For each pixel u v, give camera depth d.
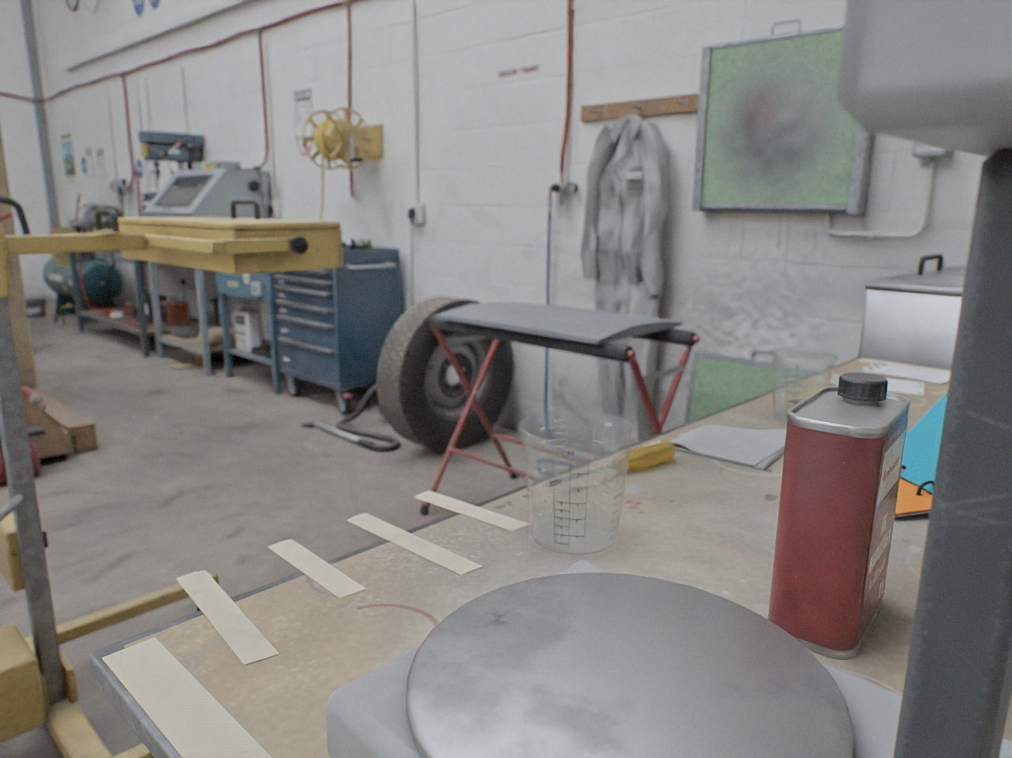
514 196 3.756
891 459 0.521
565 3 3.351
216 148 5.917
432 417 3.528
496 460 3.573
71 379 5.132
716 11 2.864
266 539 2.715
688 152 3.043
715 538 0.707
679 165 3.081
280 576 2.447
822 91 2.566
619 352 2.221
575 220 3.510
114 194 7.640
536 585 0.491
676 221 3.133
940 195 2.435
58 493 3.128
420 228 4.312
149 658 0.514
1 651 1.526
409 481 3.294
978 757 0.263
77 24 7.604
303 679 0.493
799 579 0.525
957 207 2.407
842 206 2.579
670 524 0.737
